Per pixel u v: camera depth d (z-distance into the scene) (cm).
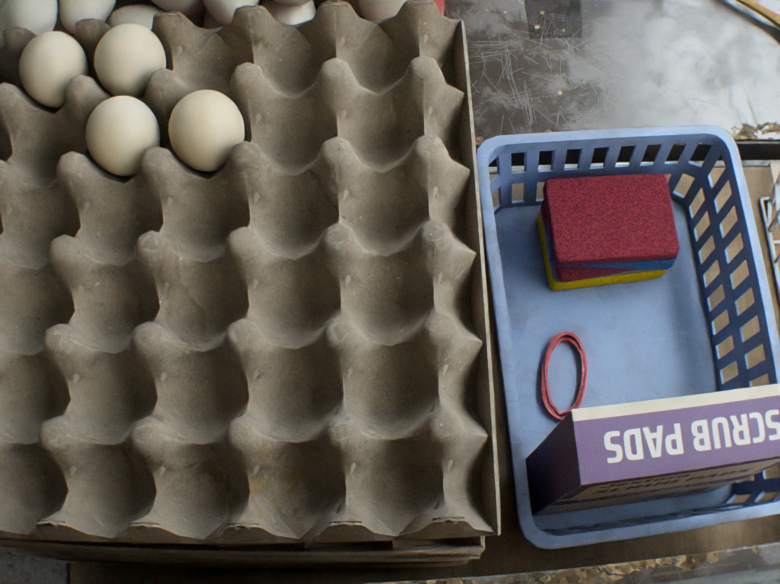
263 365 50.2
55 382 51.4
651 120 84.0
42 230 55.2
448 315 51.9
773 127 84.0
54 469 49.0
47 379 51.6
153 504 47.8
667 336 77.3
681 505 72.9
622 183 74.0
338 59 53.2
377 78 58.5
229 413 51.4
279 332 52.4
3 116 53.2
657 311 77.9
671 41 86.7
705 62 86.1
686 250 79.6
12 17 66.6
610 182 74.0
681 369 76.4
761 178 82.3
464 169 54.0
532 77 85.3
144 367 49.6
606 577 41.0
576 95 84.7
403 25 56.3
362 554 52.8
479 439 49.2
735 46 86.7
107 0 70.7
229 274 52.0
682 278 78.9
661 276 78.4
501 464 74.4
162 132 54.9
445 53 58.3
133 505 50.2
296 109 56.2
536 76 85.3
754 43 86.9
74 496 48.6
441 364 49.9
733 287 73.1
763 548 41.3
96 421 50.7
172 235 52.9
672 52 86.4
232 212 54.5
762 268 69.0
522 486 64.0
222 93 55.4
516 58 85.9
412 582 41.0
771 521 72.7
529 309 78.0
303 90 57.9
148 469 48.1
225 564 63.2
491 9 87.6
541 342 77.1
